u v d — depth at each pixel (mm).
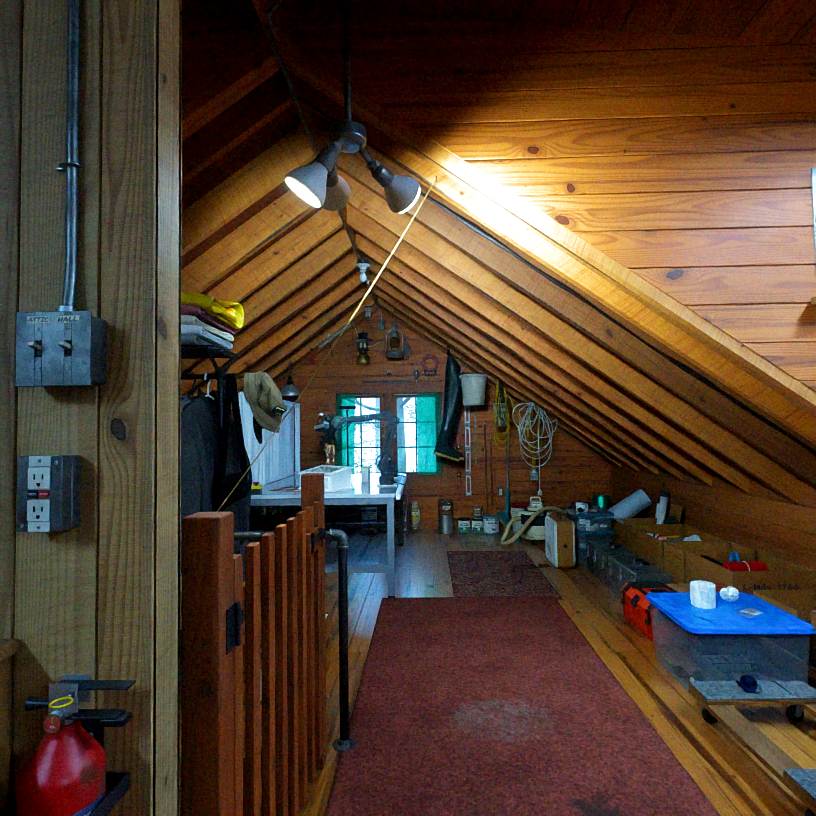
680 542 3657
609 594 3713
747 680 2063
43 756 756
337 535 1989
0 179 895
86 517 869
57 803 737
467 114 1996
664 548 3656
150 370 873
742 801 1653
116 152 891
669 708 2204
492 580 4074
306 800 1586
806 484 3013
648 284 1955
